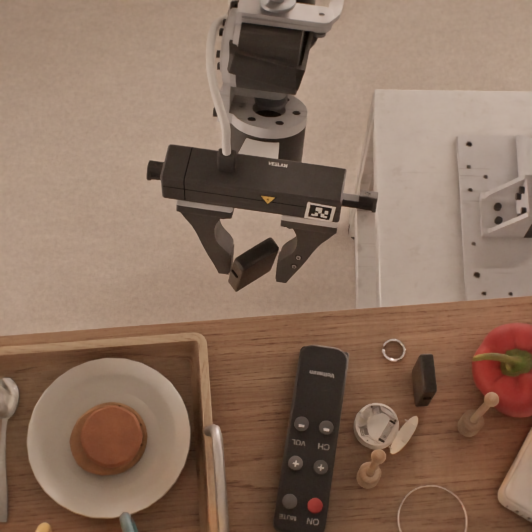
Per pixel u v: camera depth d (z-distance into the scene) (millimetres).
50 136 2062
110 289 1951
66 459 1006
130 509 979
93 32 2146
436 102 1553
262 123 774
